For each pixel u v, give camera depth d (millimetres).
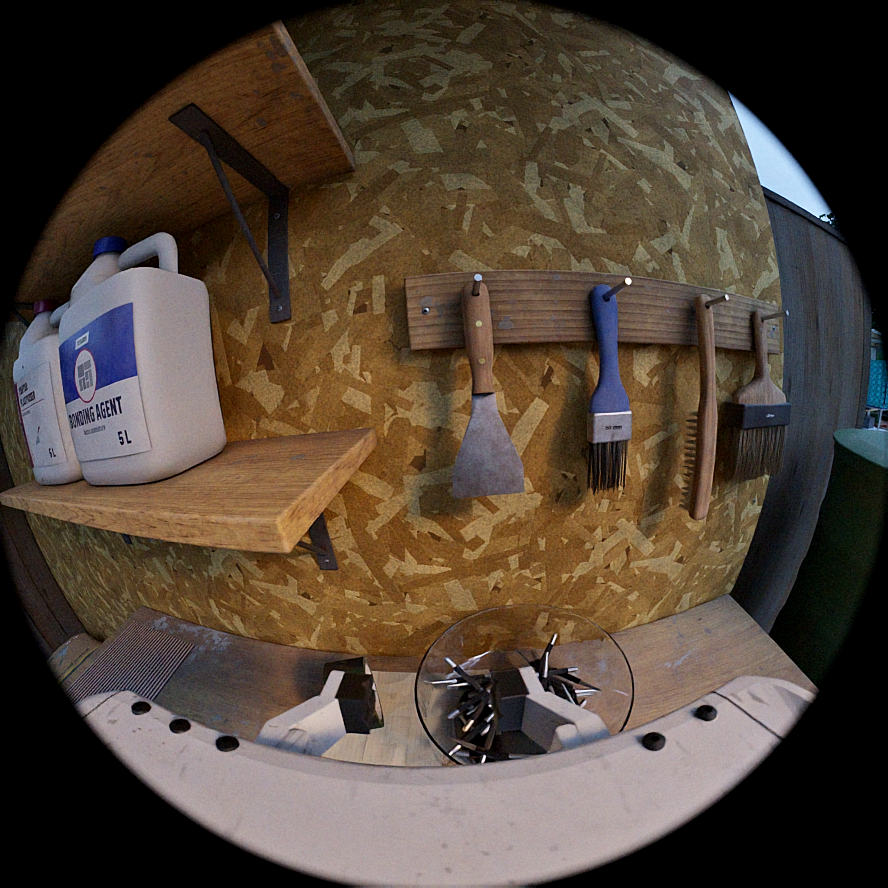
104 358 158
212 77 79
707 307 257
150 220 211
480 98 233
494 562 393
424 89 230
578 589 406
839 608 214
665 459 350
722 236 261
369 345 326
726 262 272
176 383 214
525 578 400
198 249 290
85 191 106
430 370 332
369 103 237
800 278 360
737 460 294
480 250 295
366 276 306
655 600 416
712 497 364
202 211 248
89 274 155
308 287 309
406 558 395
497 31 185
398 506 375
